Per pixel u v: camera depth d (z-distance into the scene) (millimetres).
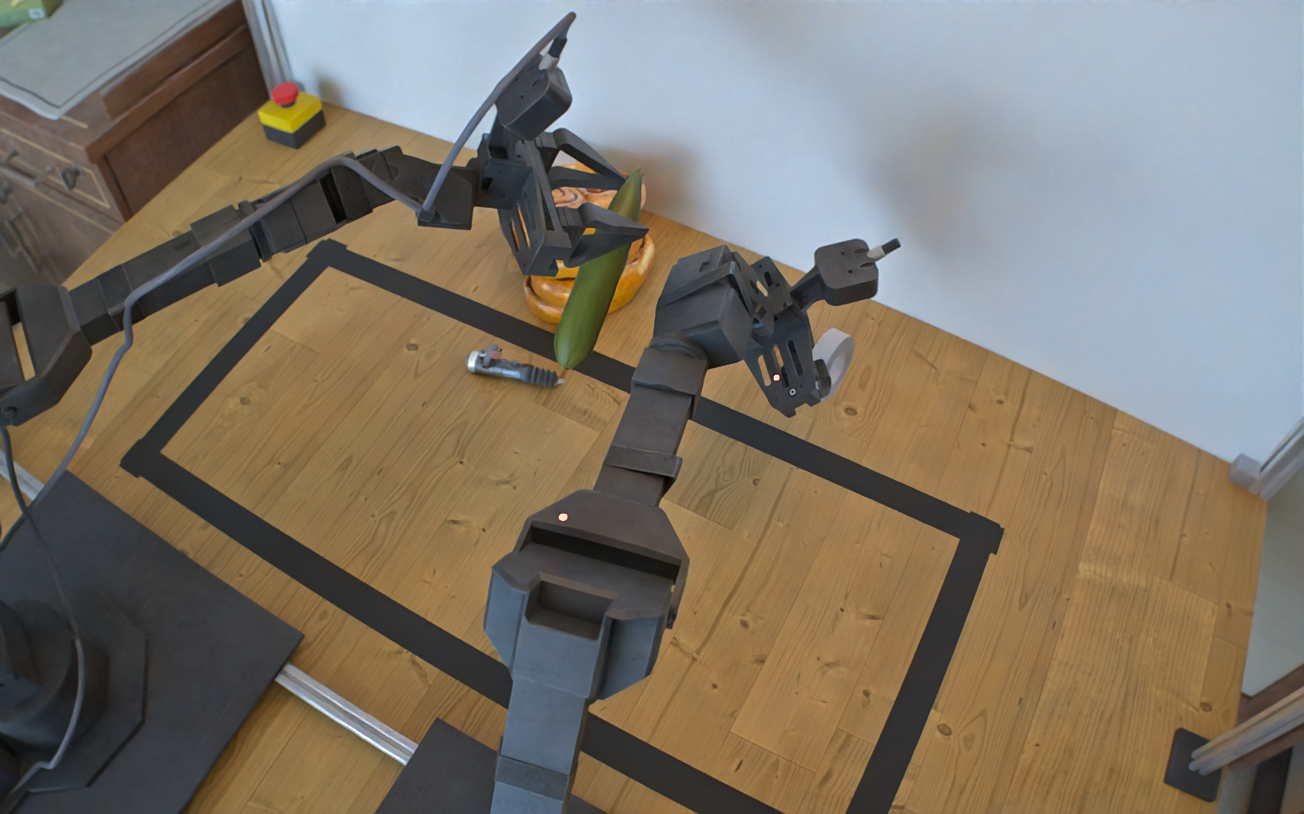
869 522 930
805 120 945
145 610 821
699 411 1000
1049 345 1008
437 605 867
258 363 1024
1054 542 921
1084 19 701
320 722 798
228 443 962
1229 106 684
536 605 485
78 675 716
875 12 804
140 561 849
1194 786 762
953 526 929
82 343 520
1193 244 808
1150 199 800
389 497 931
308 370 1019
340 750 784
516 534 912
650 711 817
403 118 1255
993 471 968
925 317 1077
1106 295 913
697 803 771
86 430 597
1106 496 954
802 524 927
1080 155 807
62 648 710
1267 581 1166
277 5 1181
